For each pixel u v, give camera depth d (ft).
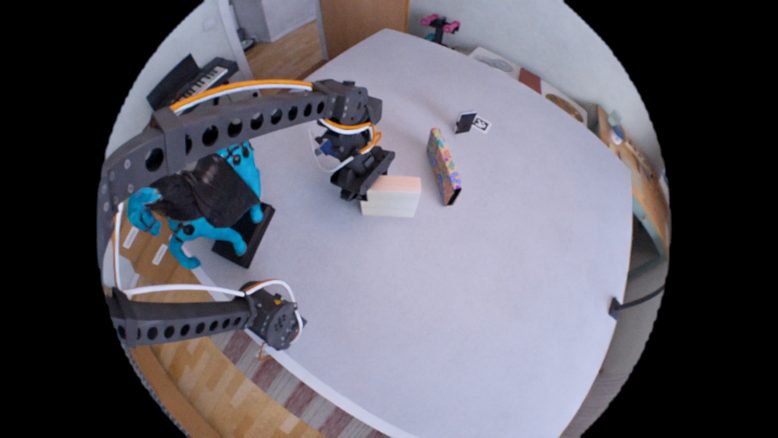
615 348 3.396
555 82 3.923
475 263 1.943
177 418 2.093
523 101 2.709
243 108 0.587
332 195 2.143
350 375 1.625
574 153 2.433
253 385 3.757
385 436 3.489
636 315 3.181
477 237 2.024
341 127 1.146
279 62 7.155
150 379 2.386
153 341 0.480
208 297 4.339
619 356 3.032
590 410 2.520
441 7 3.994
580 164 2.376
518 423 1.427
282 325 1.322
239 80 4.708
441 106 2.574
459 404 1.536
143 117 2.838
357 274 1.903
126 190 0.318
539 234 2.041
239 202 1.598
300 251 1.959
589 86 3.329
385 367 1.653
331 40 6.015
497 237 2.026
